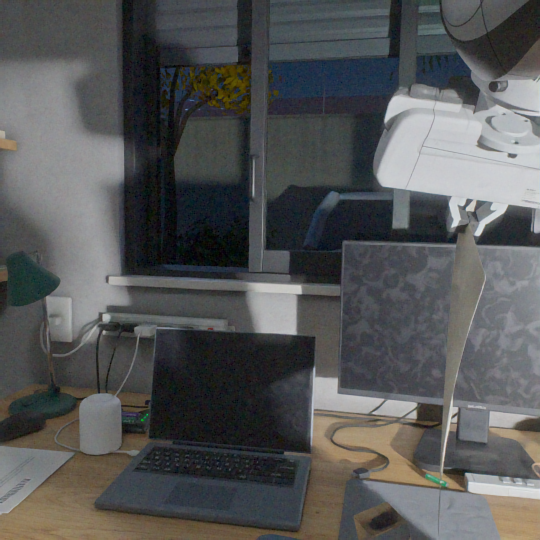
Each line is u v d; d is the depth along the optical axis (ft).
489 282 3.250
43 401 4.074
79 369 4.684
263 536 1.863
